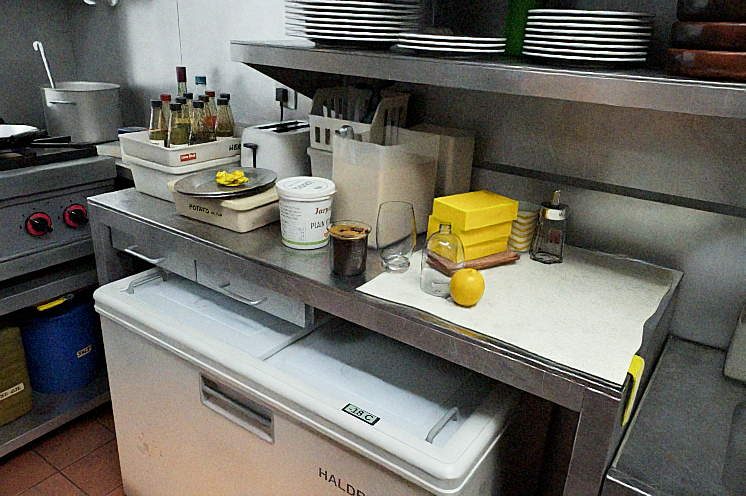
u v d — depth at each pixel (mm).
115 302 1417
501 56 1209
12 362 1839
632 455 946
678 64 875
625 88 873
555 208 1225
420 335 1023
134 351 1434
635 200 1283
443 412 1122
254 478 1278
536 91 950
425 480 964
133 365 1457
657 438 989
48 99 2079
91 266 1908
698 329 1283
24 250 1719
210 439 1341
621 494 882
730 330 1247
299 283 1168
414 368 1255
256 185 1392
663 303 1115
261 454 1237
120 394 1543
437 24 1463
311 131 1525
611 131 1295
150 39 2126
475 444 997
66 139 1930
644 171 1279
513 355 923
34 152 1716
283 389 1123
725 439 996
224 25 1892
